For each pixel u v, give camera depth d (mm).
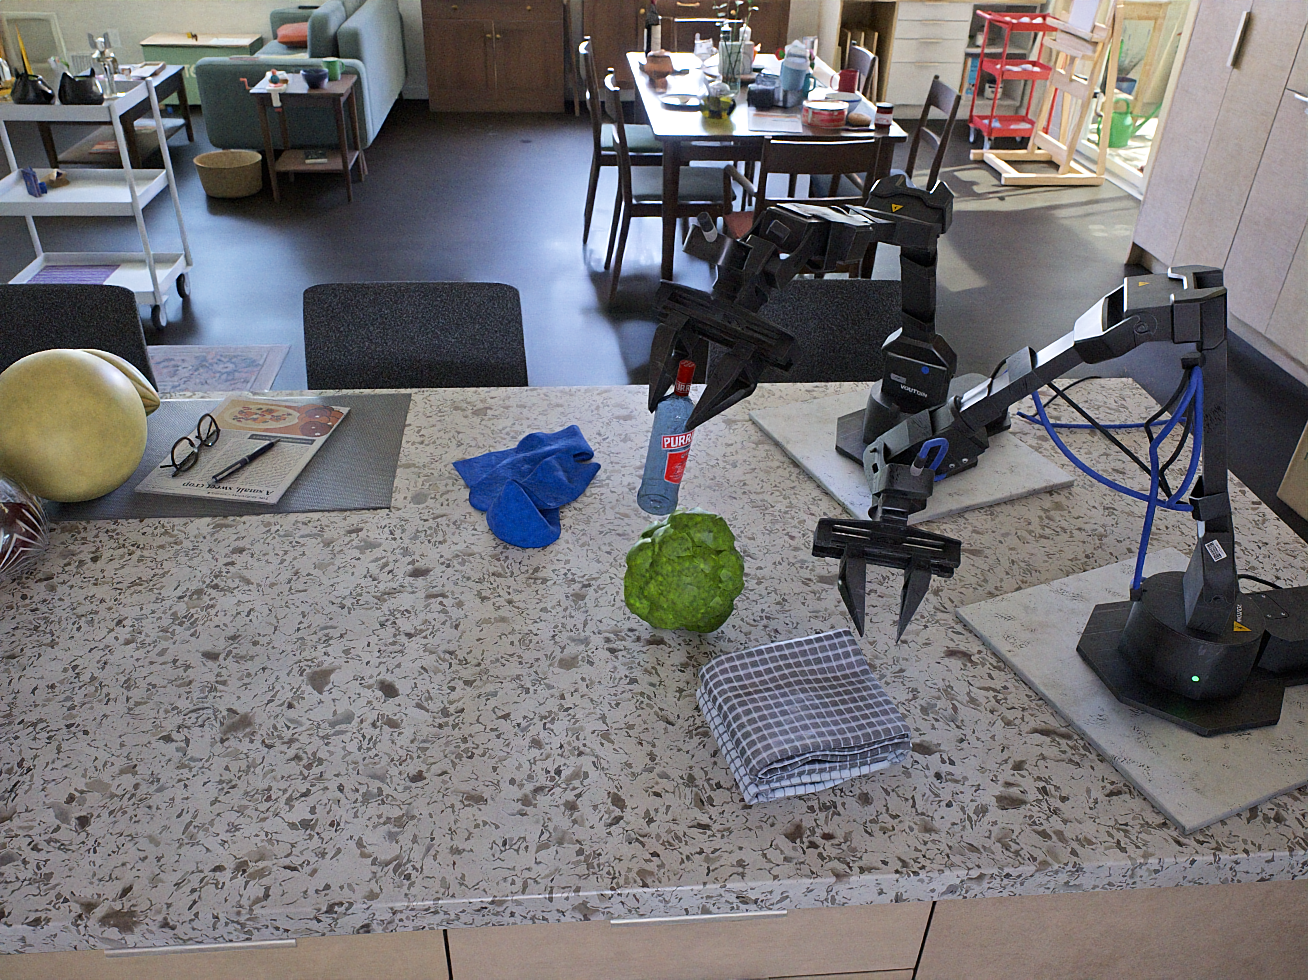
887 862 930
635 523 1372
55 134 6362
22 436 1264
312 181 5685
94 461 1299
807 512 1405
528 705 1083
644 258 4810
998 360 3974
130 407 1346
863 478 1463
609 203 5497
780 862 927
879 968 1036
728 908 923
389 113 7048
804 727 973
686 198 4123
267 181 5663
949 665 1153
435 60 6942
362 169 5802
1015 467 1500
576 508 1398
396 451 1509
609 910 910
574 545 1326
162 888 887
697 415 930
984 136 6955
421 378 1889
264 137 5183
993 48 7131
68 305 1782
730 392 945
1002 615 1213
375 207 5335
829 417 1613
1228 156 4162
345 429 1559
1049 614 1217
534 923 911
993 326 4250
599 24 6864
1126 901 1010
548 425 1589
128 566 1264
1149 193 4720
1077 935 1034
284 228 5025
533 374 3765
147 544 1303
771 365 943
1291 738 1058
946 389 1479
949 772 1021
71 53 7075
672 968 1006
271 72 5209
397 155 6172
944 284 4634
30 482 1291
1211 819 969
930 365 1455
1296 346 3806
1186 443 1596
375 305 1828
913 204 1216
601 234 5076
